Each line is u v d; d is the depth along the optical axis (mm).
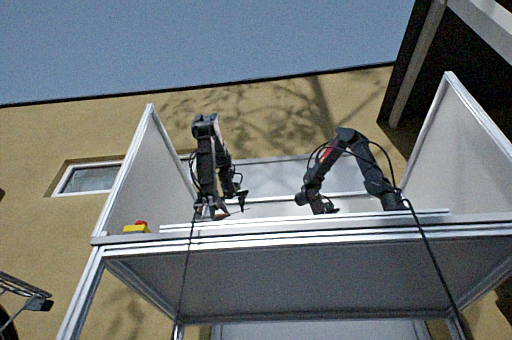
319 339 1625
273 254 962
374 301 1307
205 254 960
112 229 1015
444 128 1319
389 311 1391
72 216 2412
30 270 2138
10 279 951
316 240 826
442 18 1903
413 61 2085
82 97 3553
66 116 3382
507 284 1516
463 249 925
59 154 2952
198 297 1271
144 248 884
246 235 862
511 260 943
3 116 3536
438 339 1562
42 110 3523
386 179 982
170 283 1147
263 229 857
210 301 1312
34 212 2492
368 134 2597
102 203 2462
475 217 809
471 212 1182
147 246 883
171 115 3160
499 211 1031
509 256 939
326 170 1241
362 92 2998
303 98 3064
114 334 1779
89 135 3098
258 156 2592
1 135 3285
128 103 3412
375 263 1010
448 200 1336
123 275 987
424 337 1563
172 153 1584
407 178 1745
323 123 2768
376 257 975
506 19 1270
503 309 1615
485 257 966
